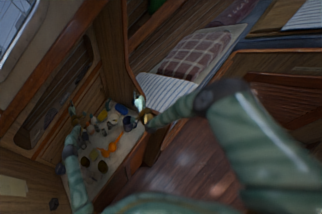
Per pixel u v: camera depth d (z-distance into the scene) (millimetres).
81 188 276
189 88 630
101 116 879
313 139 709
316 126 670
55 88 857
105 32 523
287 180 118
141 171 1295
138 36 634
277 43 617
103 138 830
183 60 696
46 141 738
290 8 596
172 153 1183
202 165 1008
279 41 610
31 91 449
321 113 623
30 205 482
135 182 1287
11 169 528
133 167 994
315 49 539
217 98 181
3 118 477
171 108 284
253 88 768
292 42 583
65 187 866
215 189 906
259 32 653
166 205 157
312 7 547
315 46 543
